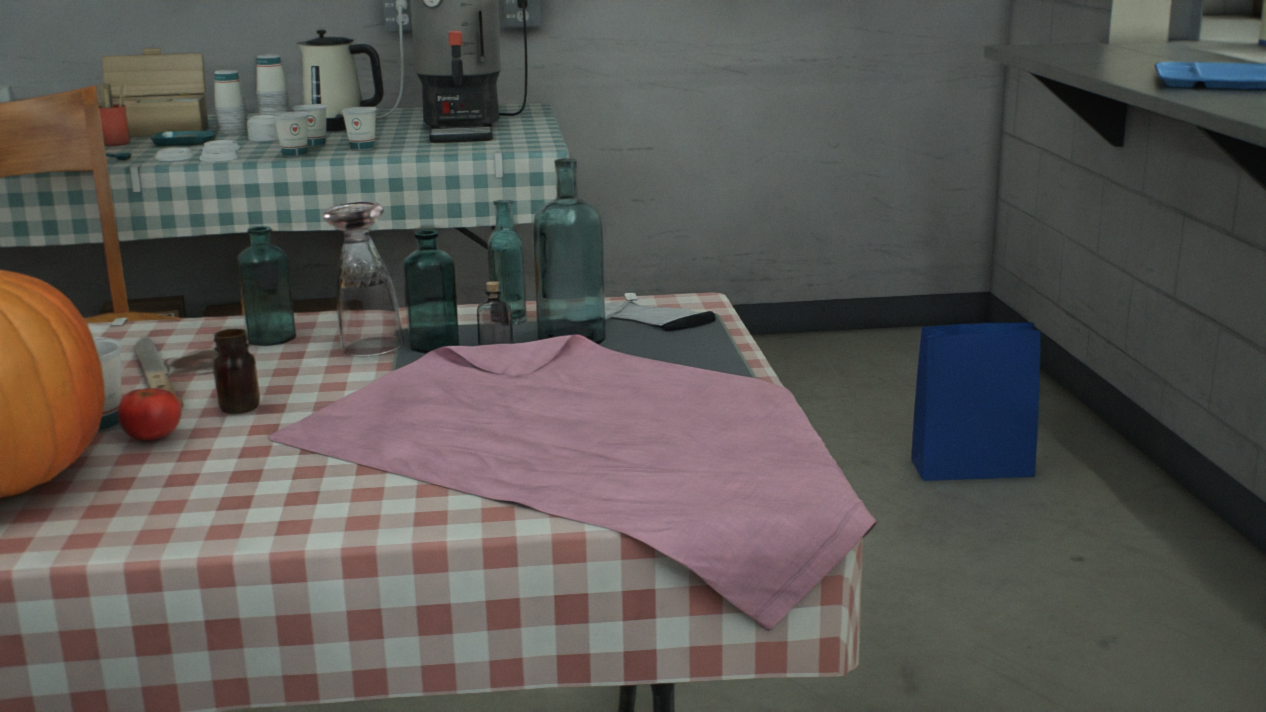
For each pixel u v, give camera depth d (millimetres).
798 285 4117
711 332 1787
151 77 3436
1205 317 2933
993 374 3047
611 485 1327
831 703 2267
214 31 3686
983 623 2504
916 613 2543
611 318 1853
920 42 3917
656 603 1272
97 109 2888
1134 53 3128
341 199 3051
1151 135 3127
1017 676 2334
